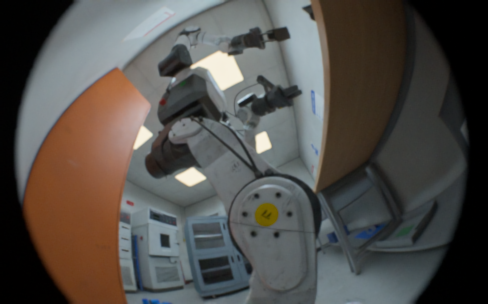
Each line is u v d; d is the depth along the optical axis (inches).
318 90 57.10
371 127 21.65
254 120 27.66
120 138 28.76
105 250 12.80
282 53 68.16
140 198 117.07
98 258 10.29
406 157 20.48
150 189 131.30
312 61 47.71
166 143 16.76
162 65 20.12
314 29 32.65
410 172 19.38
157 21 20.73
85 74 11.89
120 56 24.62
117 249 15.51
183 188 144.98
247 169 10.39
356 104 15.31
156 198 139.56
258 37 19.93
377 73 11.42
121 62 32.07
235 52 25.27
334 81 11.85
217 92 23.72
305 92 71.25
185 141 13.96
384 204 31.75
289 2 30.67
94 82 21.09
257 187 7.72
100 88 23.28
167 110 20.09
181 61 18.93
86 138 17.68
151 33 28.39
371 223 46.03
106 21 5.25
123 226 64.76
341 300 13.96
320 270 45.52
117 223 18.93
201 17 44.41
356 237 43.41
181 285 73.72
